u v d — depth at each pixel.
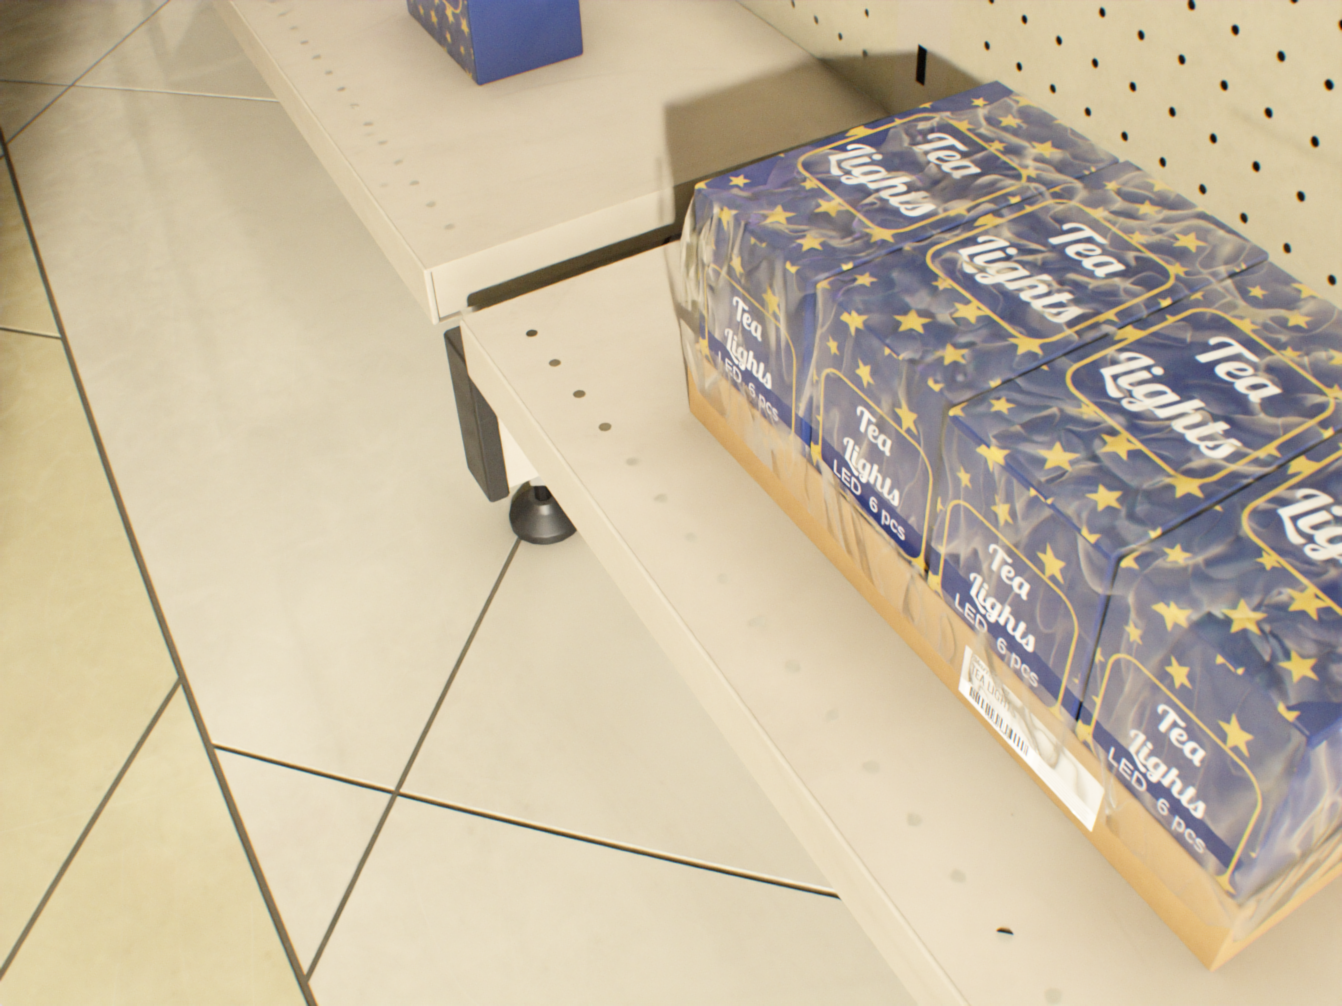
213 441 0.875
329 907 0.641
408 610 0.770
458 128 0.800
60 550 0.811
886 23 0.765
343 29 0.899
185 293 0.989
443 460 0.855
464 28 0.817
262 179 1.094
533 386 0.635
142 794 0.688
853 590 0.542
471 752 0.702
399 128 0.803
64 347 0.954
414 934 0.630
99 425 0.890
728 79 0.828
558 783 0.687
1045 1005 0.418
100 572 0.798
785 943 0.622
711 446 0.603
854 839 0.464
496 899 0.643
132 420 0.893
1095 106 0.640
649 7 0.901
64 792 0.689
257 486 0.844
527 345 0.656
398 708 0.723
